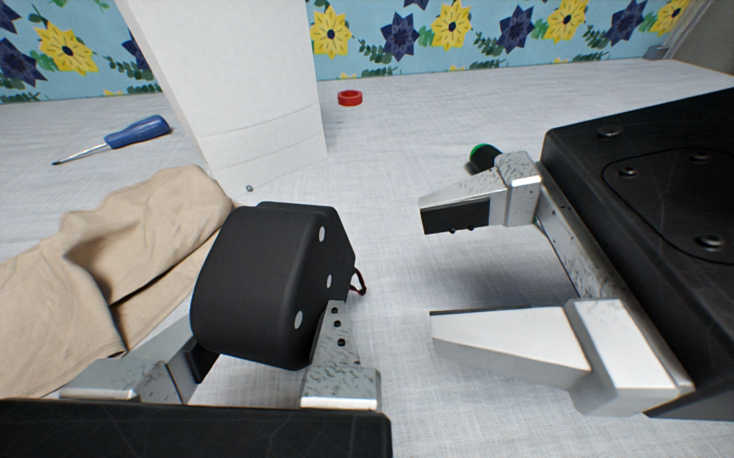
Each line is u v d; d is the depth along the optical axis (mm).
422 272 239
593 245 76
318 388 66
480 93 544
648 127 82
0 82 561
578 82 570
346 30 565
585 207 80
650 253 59
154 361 73
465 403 168
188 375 85
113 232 262
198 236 265
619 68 628
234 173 308
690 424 157
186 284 237
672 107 85
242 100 262
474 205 103
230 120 268
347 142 416
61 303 215
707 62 1042
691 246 56
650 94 511
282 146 321
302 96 301
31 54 533
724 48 994
